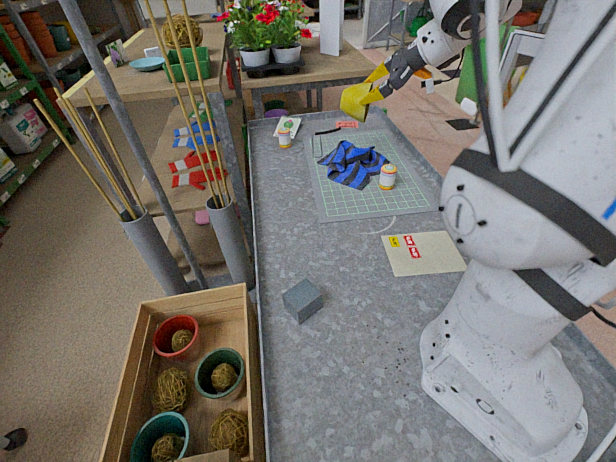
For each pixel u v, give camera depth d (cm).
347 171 86.5
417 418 41.7
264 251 66.0
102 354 118.9
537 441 34.8
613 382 42.9
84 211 186.9
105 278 147.1
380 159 85.9
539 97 19.7
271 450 39.3
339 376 46.2
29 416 103.9
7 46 205.1
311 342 50.4
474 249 22.4
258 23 113.0
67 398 107.6
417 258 62.4
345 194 79.2
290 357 48.7
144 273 148.2
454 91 303.5
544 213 18.1
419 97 296.2
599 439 39.1
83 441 97.8
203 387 97.4
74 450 96.1
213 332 122.2
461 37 56.2
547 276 28.3
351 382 45.5
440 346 41.2
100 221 179.1
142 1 151.9
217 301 115.7
